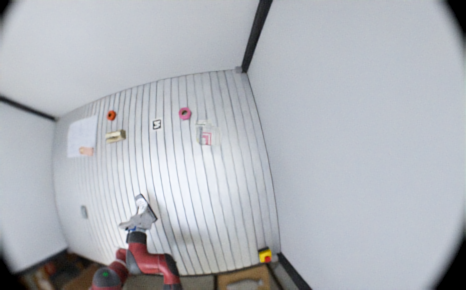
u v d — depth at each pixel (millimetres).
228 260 539
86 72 399
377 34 84
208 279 1047
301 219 397
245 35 516
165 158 631
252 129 710
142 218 410
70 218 425
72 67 315
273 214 623
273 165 631
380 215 114
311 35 231
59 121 559
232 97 739
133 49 430
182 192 604
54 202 398
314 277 255
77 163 537
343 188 222
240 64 742
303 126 365
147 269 258
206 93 728
